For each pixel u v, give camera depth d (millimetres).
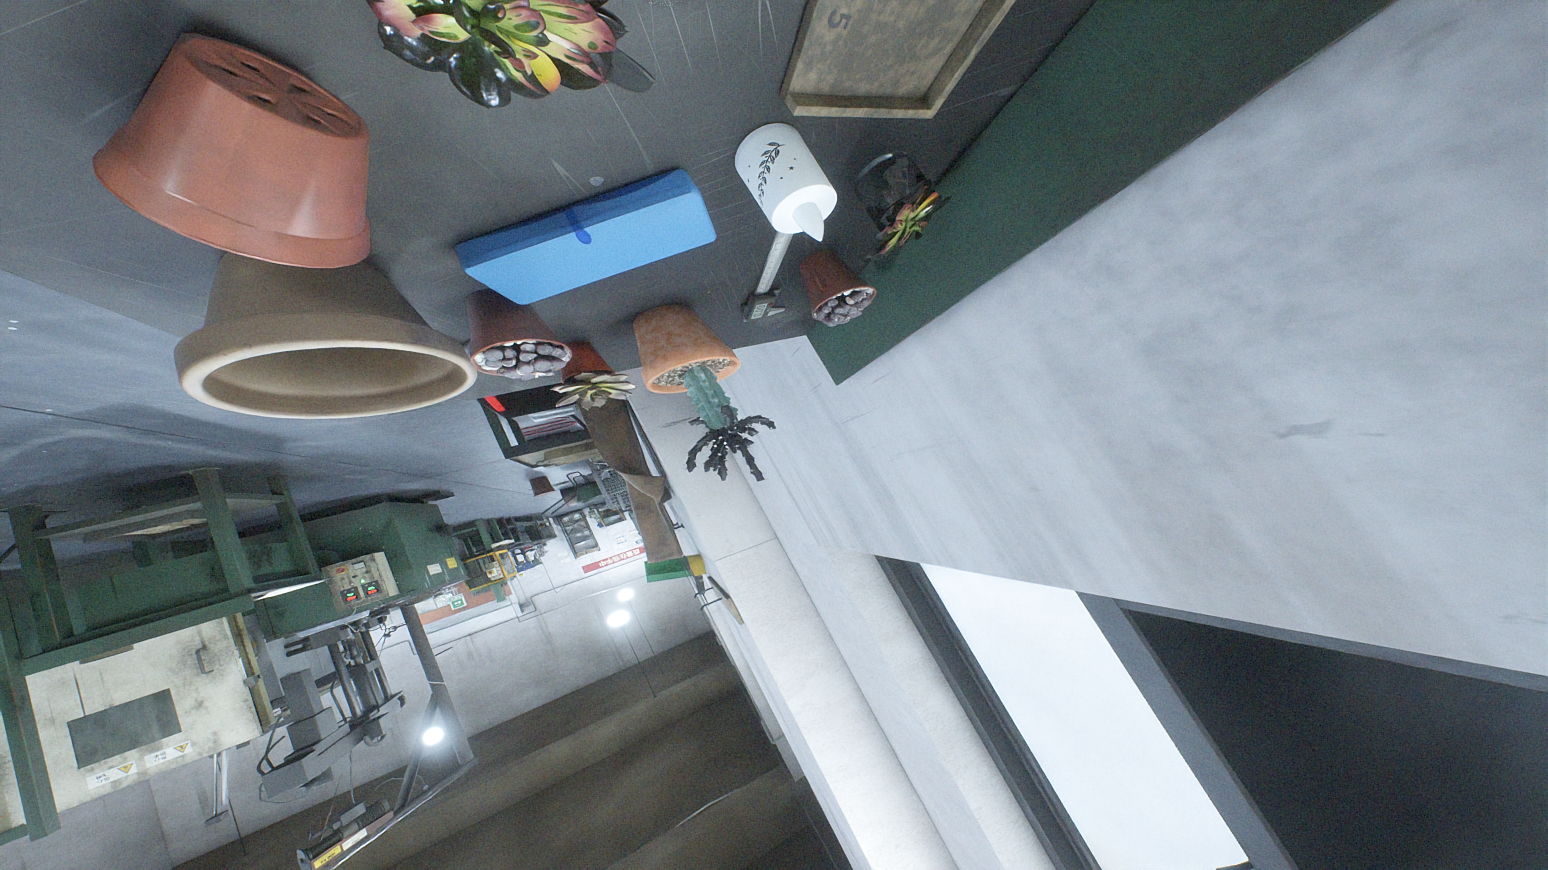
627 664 12022
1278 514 275
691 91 208
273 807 9347
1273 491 272
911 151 305
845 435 737
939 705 1054
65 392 1156
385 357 275
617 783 6769
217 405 207
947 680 1071
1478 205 176
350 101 168
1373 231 200
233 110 127
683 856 4449
